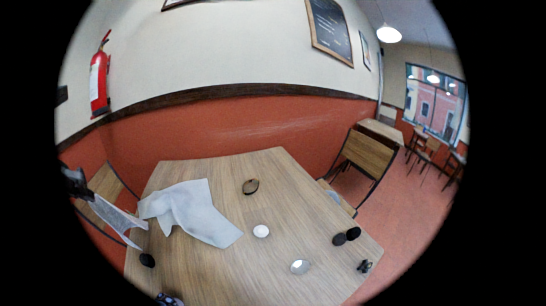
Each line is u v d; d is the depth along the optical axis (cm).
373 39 78.8
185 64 31.6
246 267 5.6
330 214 17.4
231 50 36.6
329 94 60.8
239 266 5.7
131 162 27.5
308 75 52.4
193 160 41.5
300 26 40.8
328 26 43.9
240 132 49.9
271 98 49.7
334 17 42.0
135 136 27.9
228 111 44.9
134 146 28.2
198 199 23.0
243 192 27.6
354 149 47.4
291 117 57.0
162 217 11.2
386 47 92.2
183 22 22.6
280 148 54.2
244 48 38.0
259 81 45.2
